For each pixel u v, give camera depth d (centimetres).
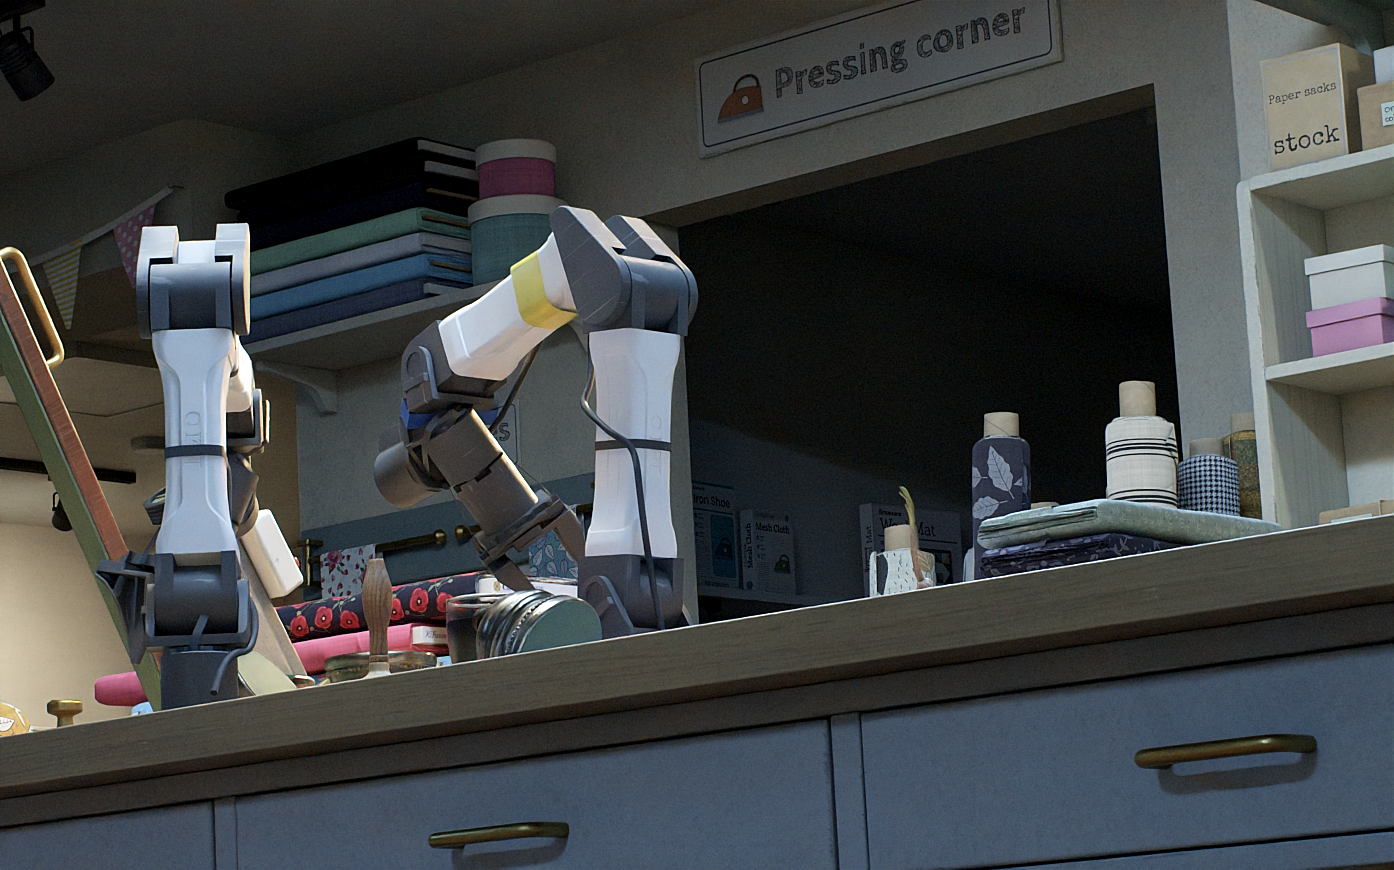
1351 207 486.2
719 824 235.9
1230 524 258.0
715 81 640.2
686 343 783.1
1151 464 467.9
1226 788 210.5
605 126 658.8
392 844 255.8
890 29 614.8
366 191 665.1
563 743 246.1
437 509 675.0
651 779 240.2
